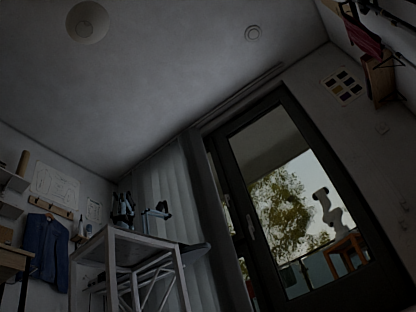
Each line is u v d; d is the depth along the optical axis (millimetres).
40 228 2082
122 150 3063
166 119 2883
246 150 3950
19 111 2307
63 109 2453
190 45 2310
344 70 2271
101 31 1626
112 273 1095
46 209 2307
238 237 2188
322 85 2351
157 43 2221
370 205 1640
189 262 1927
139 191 2995
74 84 2293
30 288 1743
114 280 1079
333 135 2060
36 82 2152
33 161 2473
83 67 2196
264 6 2159
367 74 1710
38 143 2652
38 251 1950
